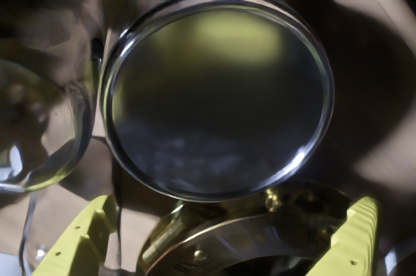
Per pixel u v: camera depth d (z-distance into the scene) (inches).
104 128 6.40
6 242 9.97
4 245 10.01
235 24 5.88
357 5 7.96
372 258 4.26
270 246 8.24
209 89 6.35
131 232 10.22
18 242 10.01
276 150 7.05
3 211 9.48
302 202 9.04
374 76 8.81
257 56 6.17
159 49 5.94
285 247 8.29
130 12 6.64
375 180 10.30
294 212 7.90
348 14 8.04
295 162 7.18
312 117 6.81
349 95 8.98
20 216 9.60
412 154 10.03
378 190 10.49
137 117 6.44
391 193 10.60
